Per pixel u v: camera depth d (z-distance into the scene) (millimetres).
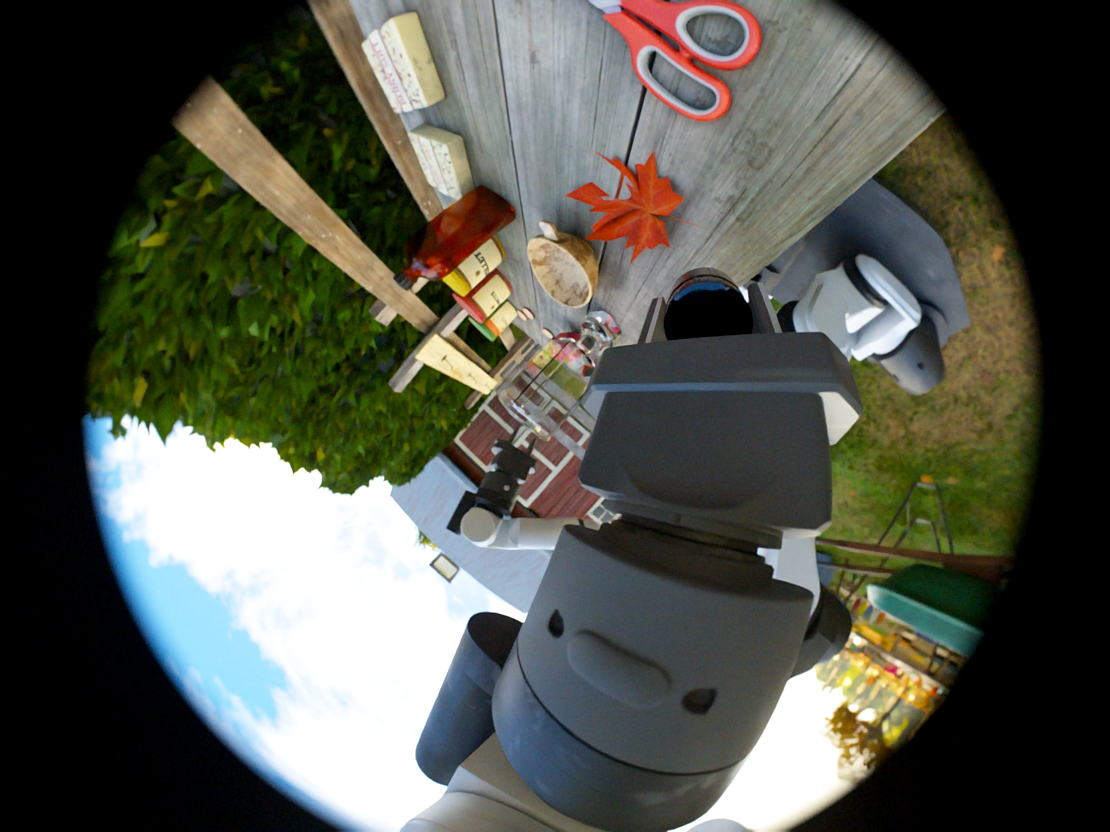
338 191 676
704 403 66
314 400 1682
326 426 1859
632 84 74
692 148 97
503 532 449
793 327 221
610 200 186
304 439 1595
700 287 96
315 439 1735
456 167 227
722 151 85
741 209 112
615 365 95
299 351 1178
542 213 265
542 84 97
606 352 103
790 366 51
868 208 158
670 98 68
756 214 106
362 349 1685
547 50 65
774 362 55
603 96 91
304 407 1591
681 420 68
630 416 80
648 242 186
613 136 121
